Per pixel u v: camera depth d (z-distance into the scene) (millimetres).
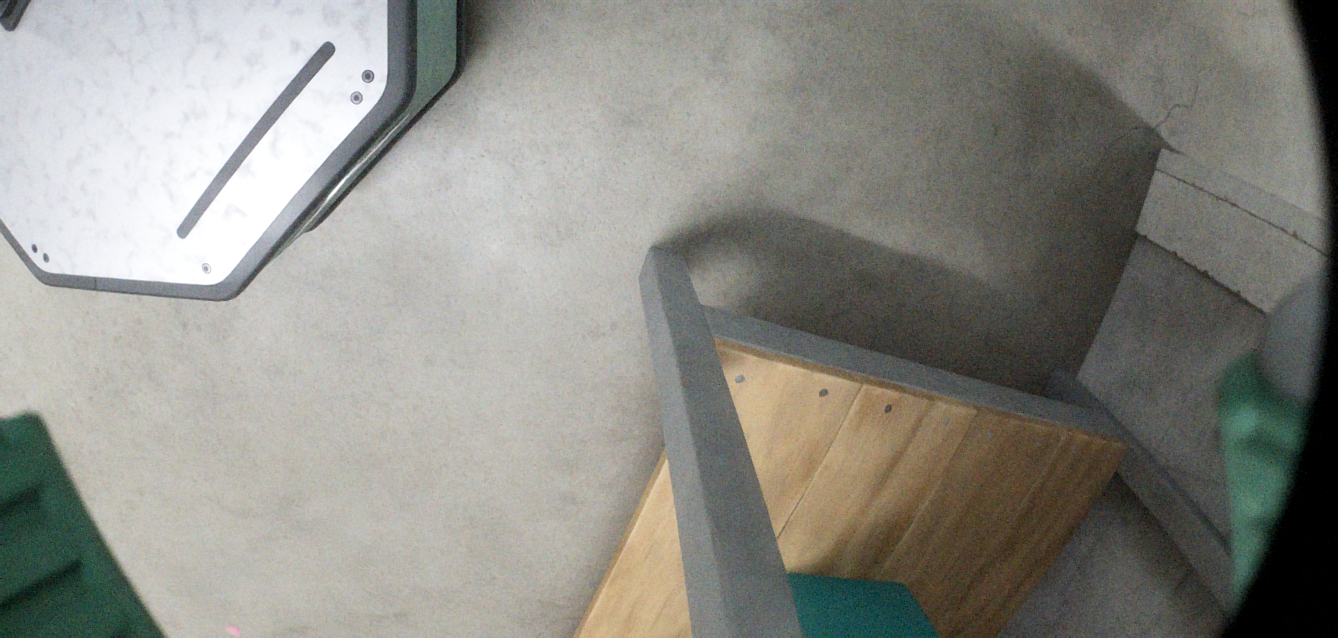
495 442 815
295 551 898
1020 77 648
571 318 760
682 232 725
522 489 835
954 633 656
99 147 453
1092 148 664
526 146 705
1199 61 608
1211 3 579
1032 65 642
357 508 862
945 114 669
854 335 752
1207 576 372
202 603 963
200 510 889
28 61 433
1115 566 556
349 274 758
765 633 261
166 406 833
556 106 691
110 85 437
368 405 809
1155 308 630
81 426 862
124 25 423
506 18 667
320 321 778
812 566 616
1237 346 468
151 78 435
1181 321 575
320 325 779
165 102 440
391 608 923
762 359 546
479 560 878
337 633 953
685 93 681
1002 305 732
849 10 643
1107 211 686
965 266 720
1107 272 711
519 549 868
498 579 889
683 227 723
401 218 735
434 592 905
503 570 882
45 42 428
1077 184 679
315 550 894
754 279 737
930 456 571
